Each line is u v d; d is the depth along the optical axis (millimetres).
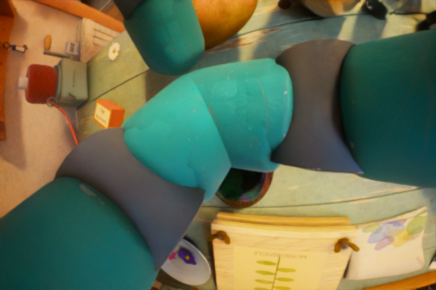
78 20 463
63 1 372
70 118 467
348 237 134
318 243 149
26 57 304
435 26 64
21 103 306
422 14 81
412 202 120
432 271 90
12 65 266
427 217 107
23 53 292
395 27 105
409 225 116
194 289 280
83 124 366
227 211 231
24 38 284
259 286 185
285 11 162
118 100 294
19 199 278
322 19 145
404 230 120
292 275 164
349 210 162
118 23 653
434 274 84
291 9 158
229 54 200
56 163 407
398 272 109
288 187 192
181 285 304
